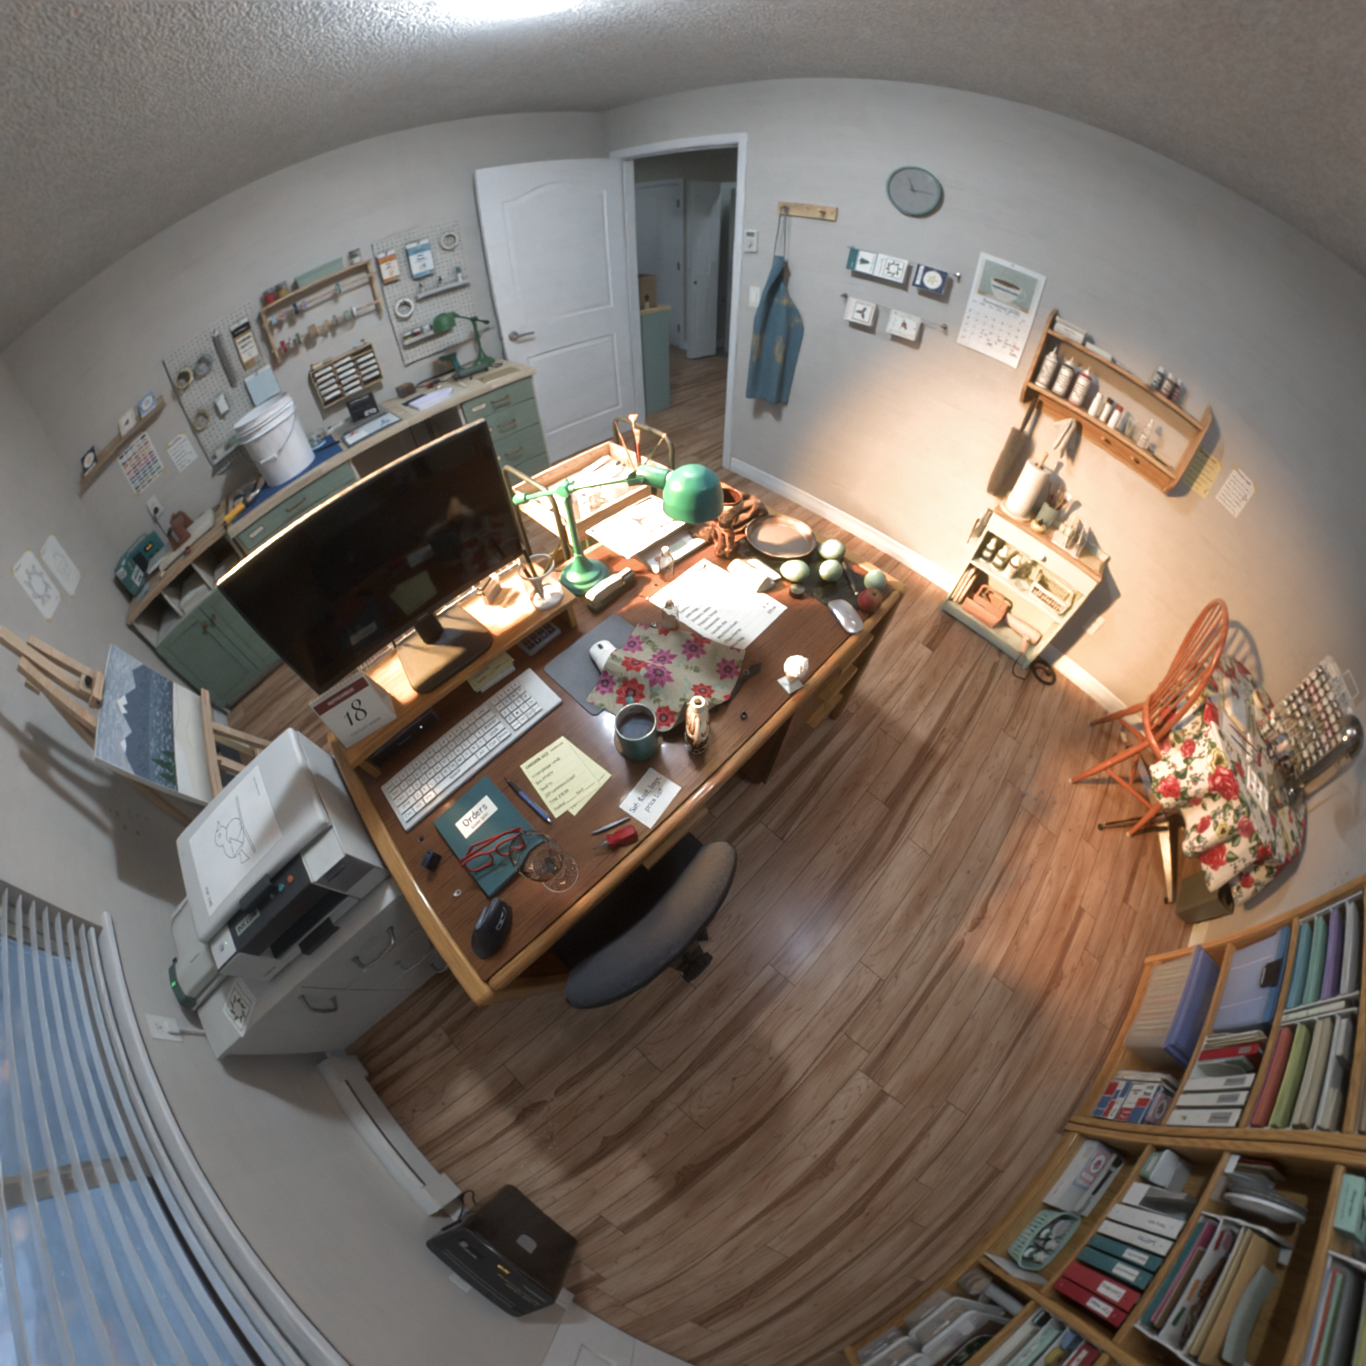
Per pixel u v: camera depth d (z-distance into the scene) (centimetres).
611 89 87.6
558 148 133.6
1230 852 79.5
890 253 126.5
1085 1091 88.3
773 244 154.8
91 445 59.2
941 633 205.4
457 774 83.6
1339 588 47.0
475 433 66.8
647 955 59.4
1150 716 127.0
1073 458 133.0
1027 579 178.9
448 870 74.5
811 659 102.1
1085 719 178.0
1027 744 171.1
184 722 86.0
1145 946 116.0
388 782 82.5
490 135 104.8
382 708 78.6
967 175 77.4
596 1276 63.8
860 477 219.7
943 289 121.5
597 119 126.0
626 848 78.4
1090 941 122.2
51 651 35.4
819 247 143.3
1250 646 100.7
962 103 47.7
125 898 51.8
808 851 149.1
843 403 196.8
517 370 190.1
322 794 72.8
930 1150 88.8
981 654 198.7
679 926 61.7
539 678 97.3
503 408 196.7
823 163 107.0
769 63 58.4
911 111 63.5
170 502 119.9
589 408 278.5
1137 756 145.1
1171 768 105.4
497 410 195.0
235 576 47.5
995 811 154.9
